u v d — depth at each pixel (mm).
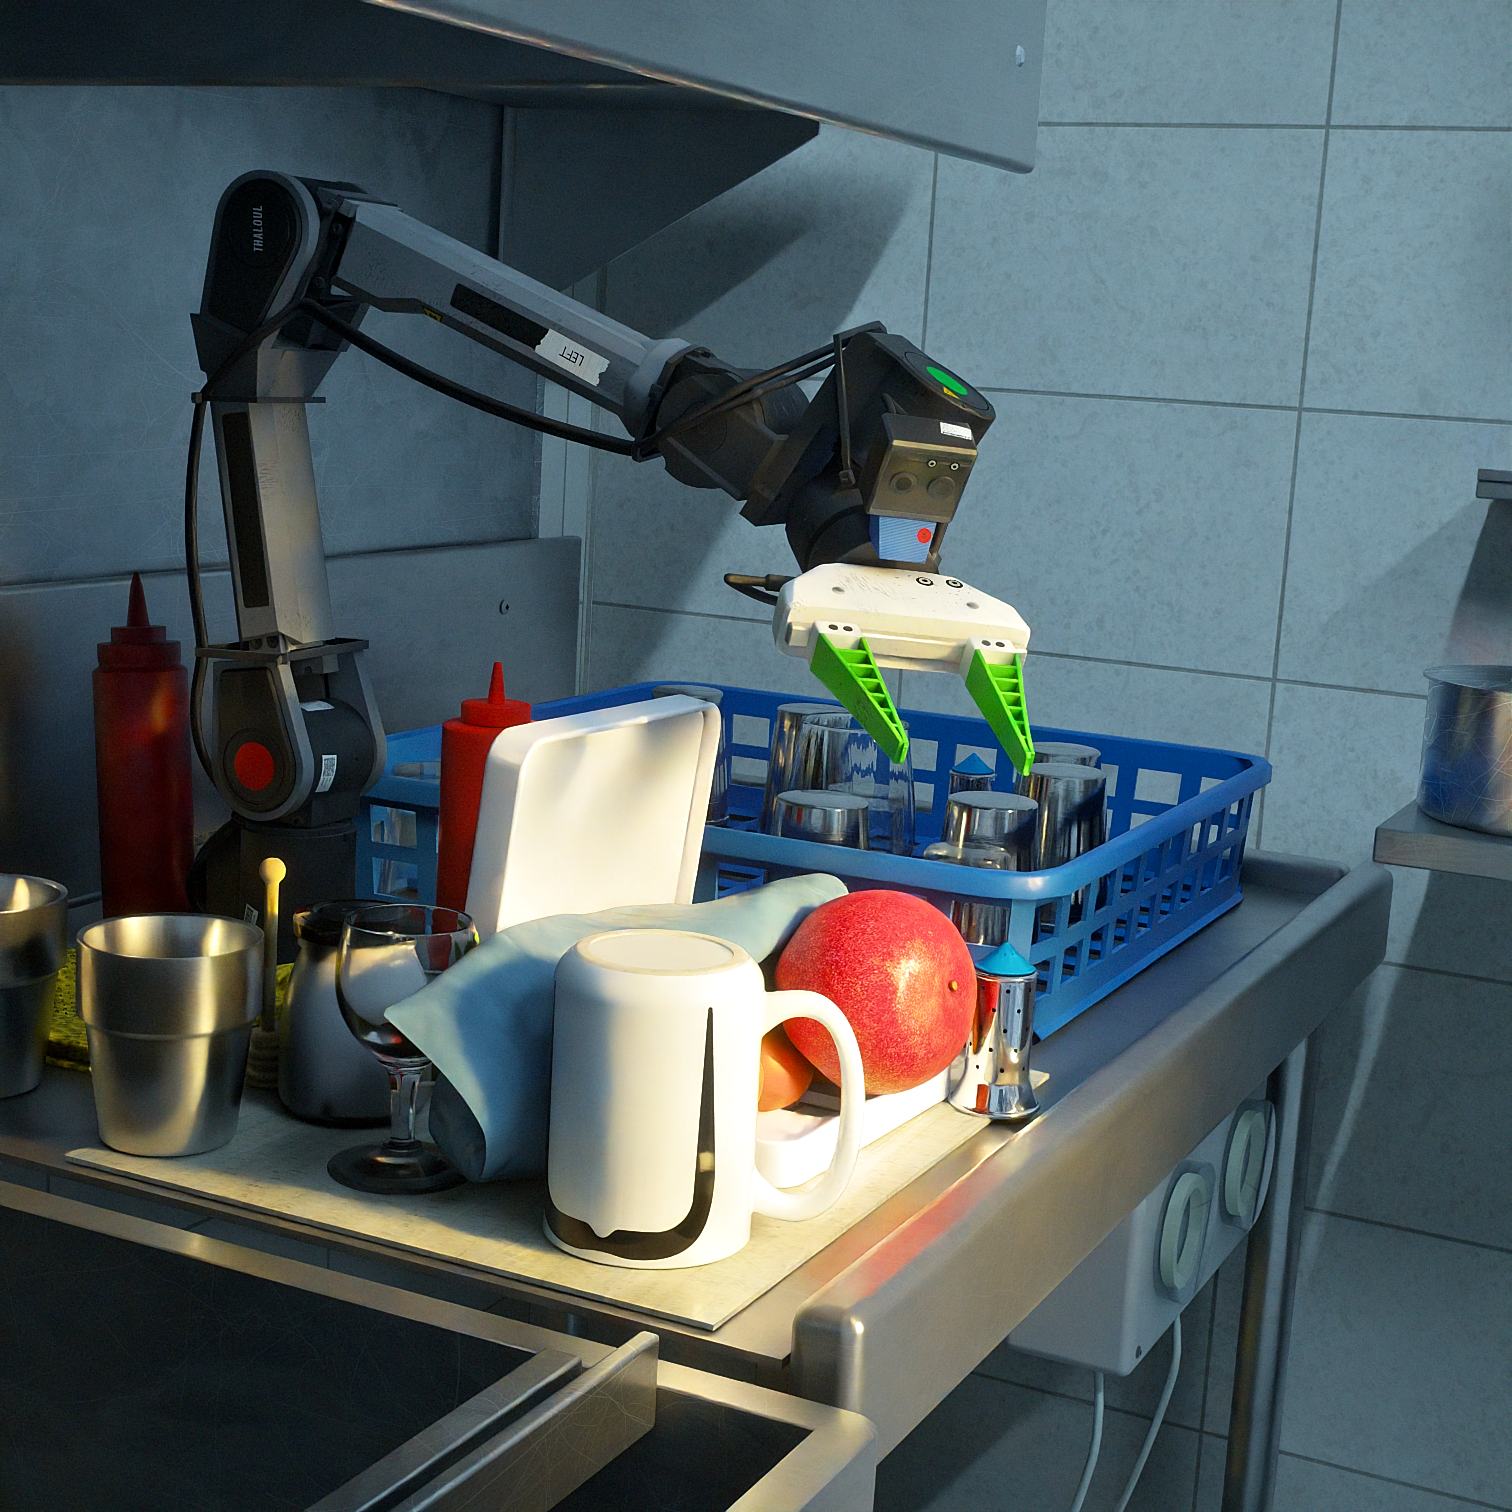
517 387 1861
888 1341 866
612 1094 912
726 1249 936
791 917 1098
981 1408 1935
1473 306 1647
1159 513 1768
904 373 1101
